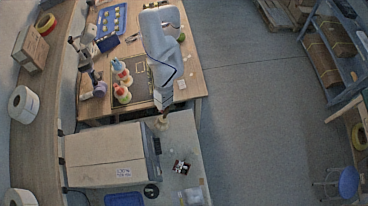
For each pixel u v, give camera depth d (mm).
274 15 2228
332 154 1708
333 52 1574
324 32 1645
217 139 1852
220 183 1712
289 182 1662
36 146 502
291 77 2040
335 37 1511
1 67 501
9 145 505
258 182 1691
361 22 1275
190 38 1276
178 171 1006
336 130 1795
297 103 1932
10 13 519
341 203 1496
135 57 1242
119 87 1043
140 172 791
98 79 1196
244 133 1858
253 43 2208
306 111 1896
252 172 1728
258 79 2043
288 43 2206
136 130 853
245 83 2033
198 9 2432
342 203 1494
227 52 2171
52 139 509
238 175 1727
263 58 2133
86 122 1216
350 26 1239
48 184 461
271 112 1914
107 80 1198
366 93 1130
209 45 2212
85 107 1144
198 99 1219
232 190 1683
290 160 1736
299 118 1875
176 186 1020
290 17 2210
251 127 1873
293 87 1997
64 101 1042
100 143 838
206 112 1945
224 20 2347
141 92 1155
